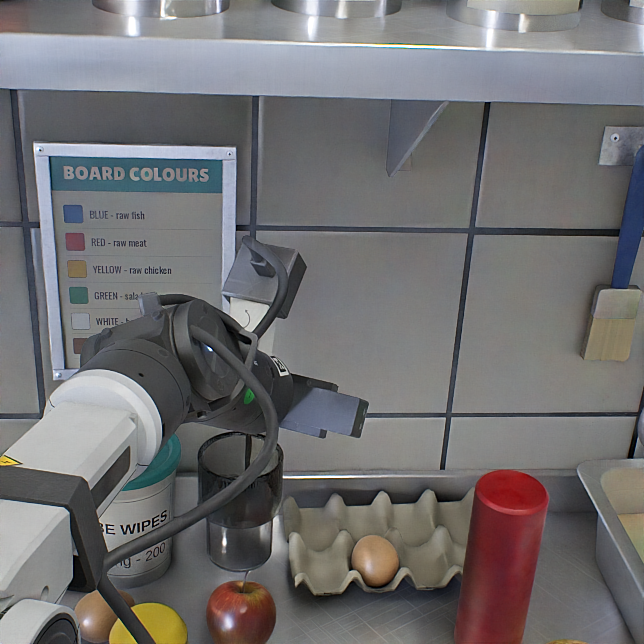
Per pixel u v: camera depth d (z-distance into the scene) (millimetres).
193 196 900
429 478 1050
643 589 837
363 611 939
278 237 930
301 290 957
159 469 900
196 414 570
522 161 915
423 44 590
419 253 950
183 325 551
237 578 970
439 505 1050
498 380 1022
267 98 870
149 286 937
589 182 930
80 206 896
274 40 580
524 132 903
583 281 978
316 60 586
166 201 900
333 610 938
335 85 593
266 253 614
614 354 987
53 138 871
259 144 889
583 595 972
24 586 363
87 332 954
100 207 898
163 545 949
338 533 981
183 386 530
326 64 587
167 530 438
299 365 995
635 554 875
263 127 882
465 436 1051
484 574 774
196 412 565
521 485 769
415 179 915
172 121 872
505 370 1017
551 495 1073
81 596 938
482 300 978
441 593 965
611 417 1056
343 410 673
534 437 1058
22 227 907
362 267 951
